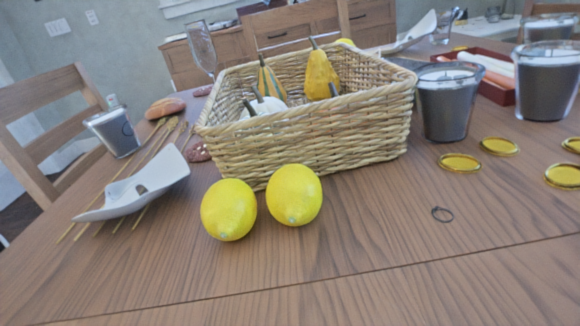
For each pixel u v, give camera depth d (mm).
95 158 905
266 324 237
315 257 286
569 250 233
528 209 279
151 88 2925
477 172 342
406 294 233
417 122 483
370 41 2317
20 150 659
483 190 315
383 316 222
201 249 331
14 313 304
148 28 2669
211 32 2326
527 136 382
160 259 331
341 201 351
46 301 310
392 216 311
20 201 2450
